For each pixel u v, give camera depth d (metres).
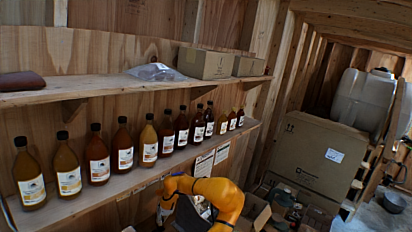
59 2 0.545
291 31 2.368
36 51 0.532
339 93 3.092
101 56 0.690
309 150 2.064
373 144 2.869
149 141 0.803
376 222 2.626
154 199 1.177
